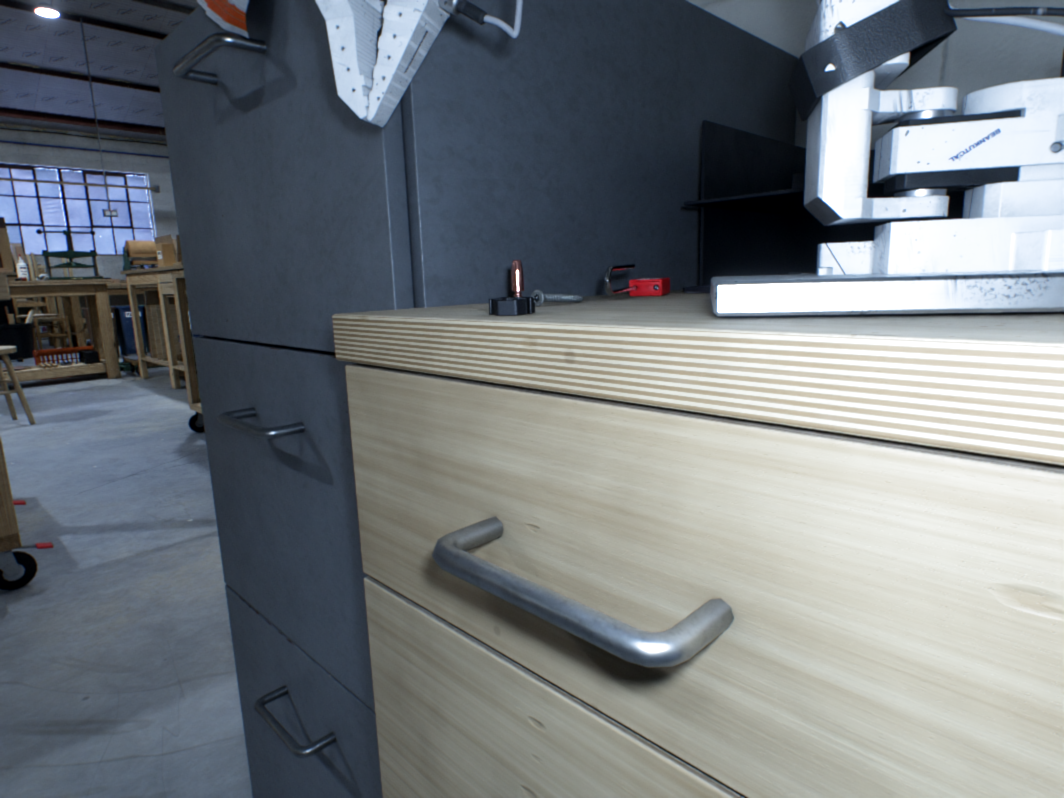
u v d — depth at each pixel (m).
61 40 8.525
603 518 0.237
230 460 0.728
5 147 9.940
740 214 0.630
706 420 0.200
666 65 0.613
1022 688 0.150
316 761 0.681
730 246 0.623
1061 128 0.250
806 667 0.188
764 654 0.198
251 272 0.605
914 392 0.157
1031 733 0.150
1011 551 0.147
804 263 0.750
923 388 0.155
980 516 0.151
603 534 0.238
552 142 0.516
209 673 1.261
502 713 0.302
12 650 1.364
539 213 0.514
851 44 0.254
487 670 0.305
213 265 0.672
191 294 0.736
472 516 0.295
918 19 0.247
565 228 0.538
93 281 5.236
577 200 0.544
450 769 0.345
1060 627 0.143
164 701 1.180
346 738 0.614
